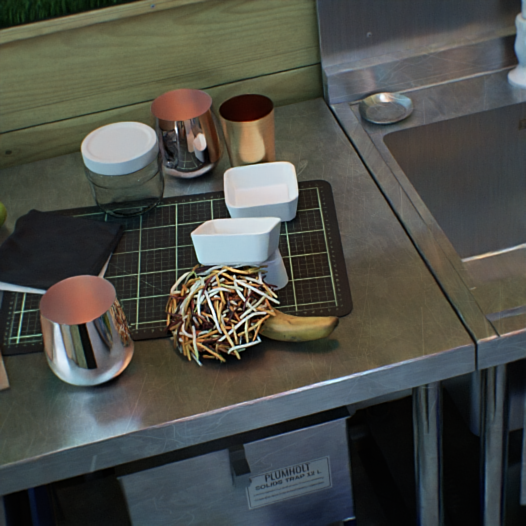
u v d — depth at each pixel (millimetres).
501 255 1996
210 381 1410
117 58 1790
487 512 1661
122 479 1682
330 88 1859
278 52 1853
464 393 1672
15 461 1340
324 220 1631
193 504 1749
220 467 1718
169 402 1389
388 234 1597
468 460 2179
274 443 1718
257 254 1441
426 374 1424
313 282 1529
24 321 1526
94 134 1664
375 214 1635
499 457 1589
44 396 1418
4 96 1779
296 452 1741
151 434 1366
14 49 1740
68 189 1760
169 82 1836
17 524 2039
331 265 1553
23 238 1647
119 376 1432
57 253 1619
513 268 1967
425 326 1447
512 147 1890
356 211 1645
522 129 1868
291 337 1428
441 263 1538
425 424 1518
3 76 1760
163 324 1494
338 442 1751
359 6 1819
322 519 1843
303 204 1665
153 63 1810
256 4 1796
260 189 1690
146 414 1377
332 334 1453
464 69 1902
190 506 1750
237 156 1683
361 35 1849
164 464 1684
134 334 1485
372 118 1843
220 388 1399
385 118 1840
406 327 1449
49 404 1407
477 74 1911
